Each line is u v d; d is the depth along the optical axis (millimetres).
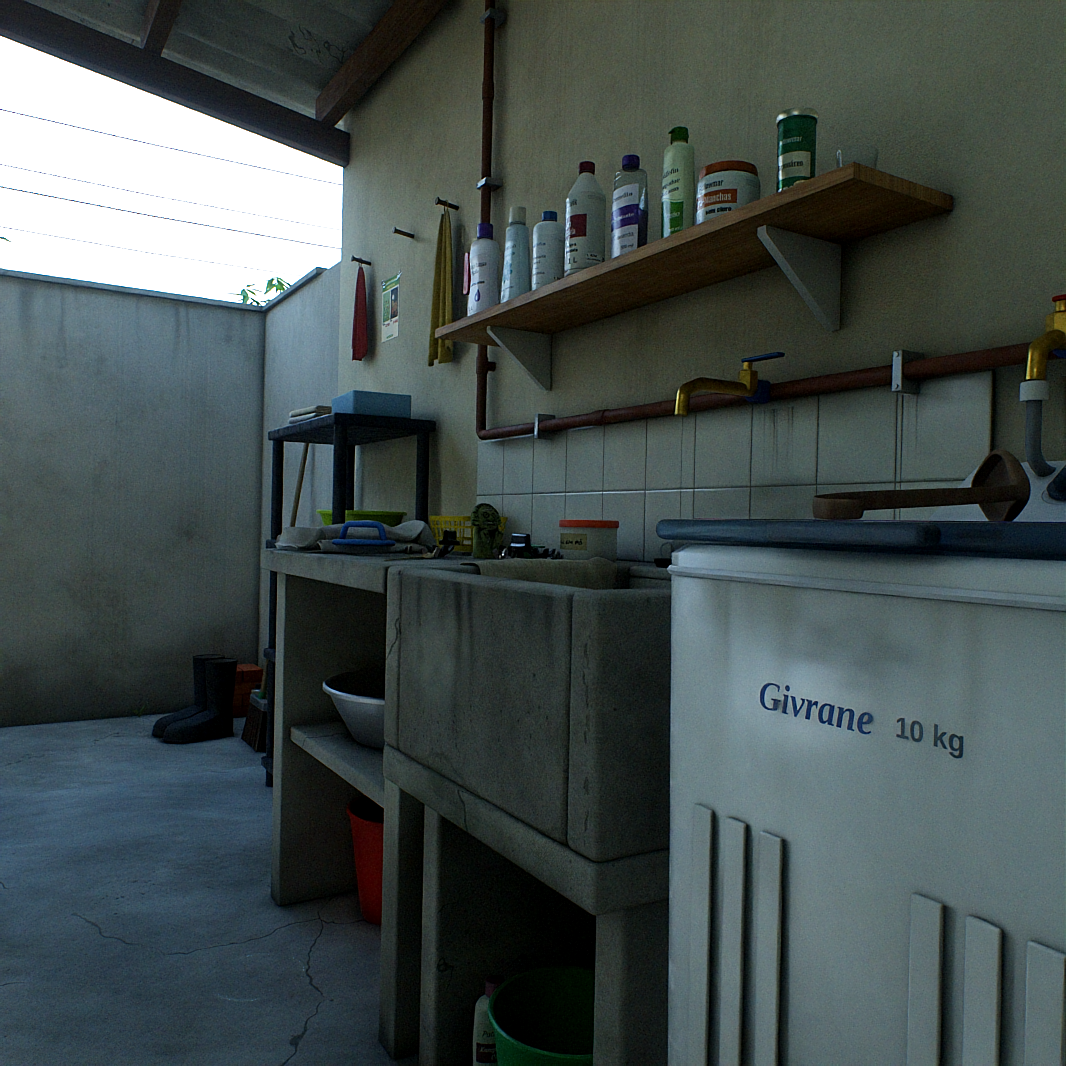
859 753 655
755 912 742
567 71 2159
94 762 3382
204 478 4319
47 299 3961
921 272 1333
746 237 1430
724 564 776
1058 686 535
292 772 2173
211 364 4328
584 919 1633
